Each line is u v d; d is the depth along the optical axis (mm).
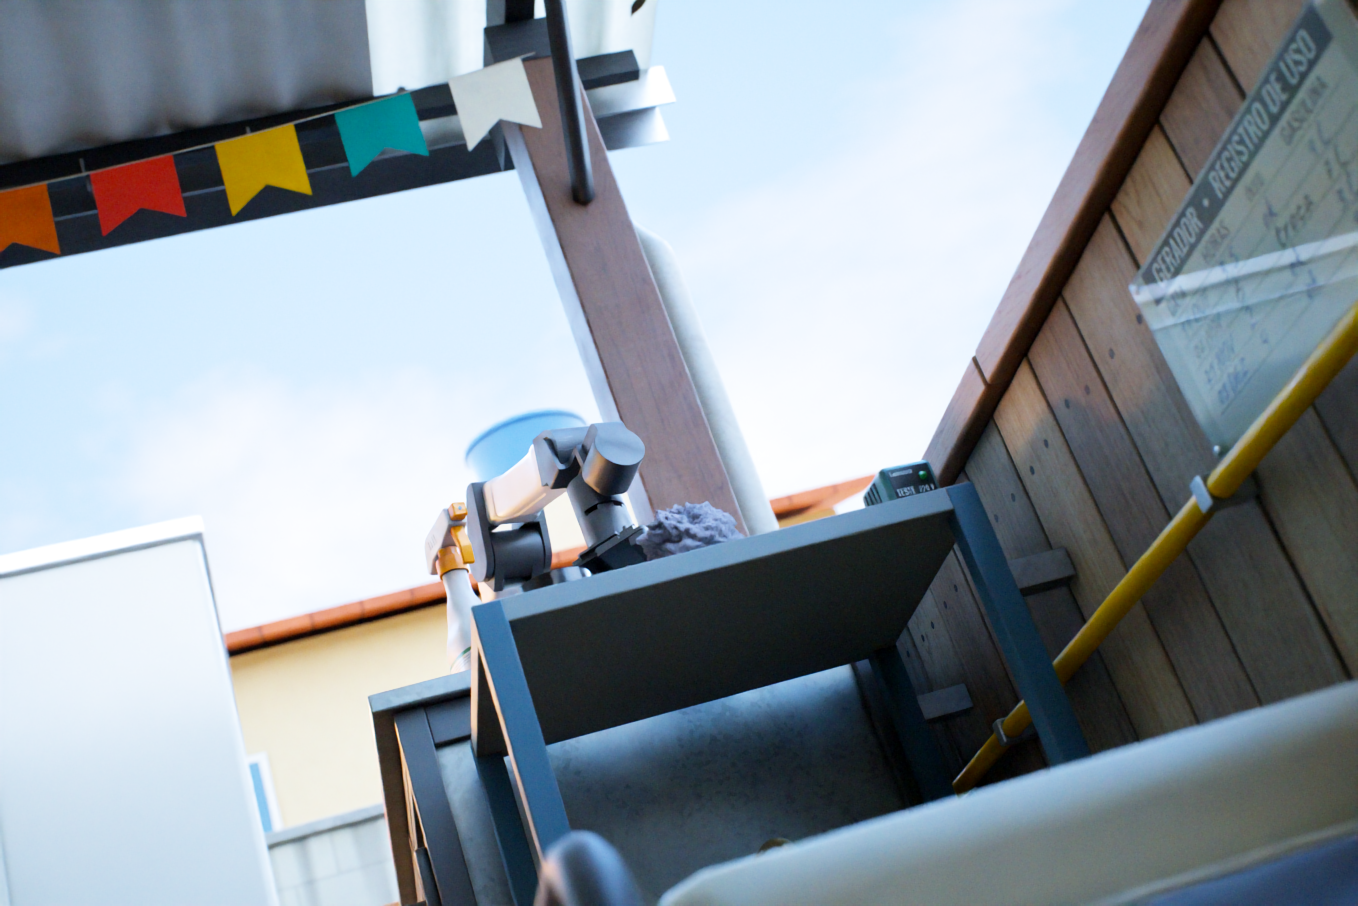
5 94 3309
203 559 5184
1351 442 1008
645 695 1597
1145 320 1199
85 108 3431
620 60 3717
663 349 2963
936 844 641
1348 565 1040
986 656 1618
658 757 1690
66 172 3460
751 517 3013
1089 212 1216
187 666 4854
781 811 1676
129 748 4723
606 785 1672
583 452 1942
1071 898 634
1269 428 1024
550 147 3136
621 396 2913
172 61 3379
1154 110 1120
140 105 3474
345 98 3623
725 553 1373
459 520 1878
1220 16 1035
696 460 2870
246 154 3050
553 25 2960
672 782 1679
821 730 1717
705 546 1395
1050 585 1398
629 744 1693
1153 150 1141
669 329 2982
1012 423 1445
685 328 3175
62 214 3532
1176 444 1198
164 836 4625
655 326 2982
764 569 1400
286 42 3422
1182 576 1233
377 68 3575
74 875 4546
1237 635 1179
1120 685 1366
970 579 1614
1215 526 1174
